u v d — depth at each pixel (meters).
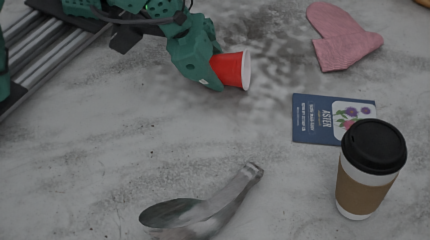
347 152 0.550
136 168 0.654
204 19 0.673
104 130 0.691
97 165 0.655
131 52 0.790
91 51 0.789
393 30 0.849
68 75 0.754
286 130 0.702
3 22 0.829
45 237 0.587
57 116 0.704
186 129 0.697
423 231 0.608
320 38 0.827
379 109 0.733
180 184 0.641
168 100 0.729
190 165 0.660
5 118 0.698
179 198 0.589
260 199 0.632
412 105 0.741
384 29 0.849
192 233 0.596
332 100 0.737
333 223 0.613
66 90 0.735
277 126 0.706
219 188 0.640
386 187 0.561
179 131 0.695
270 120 0.713
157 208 0.575
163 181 0.643
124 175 0.647
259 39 0.818
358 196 0.573
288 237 0.600
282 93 0.746
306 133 0.696
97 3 0.790
